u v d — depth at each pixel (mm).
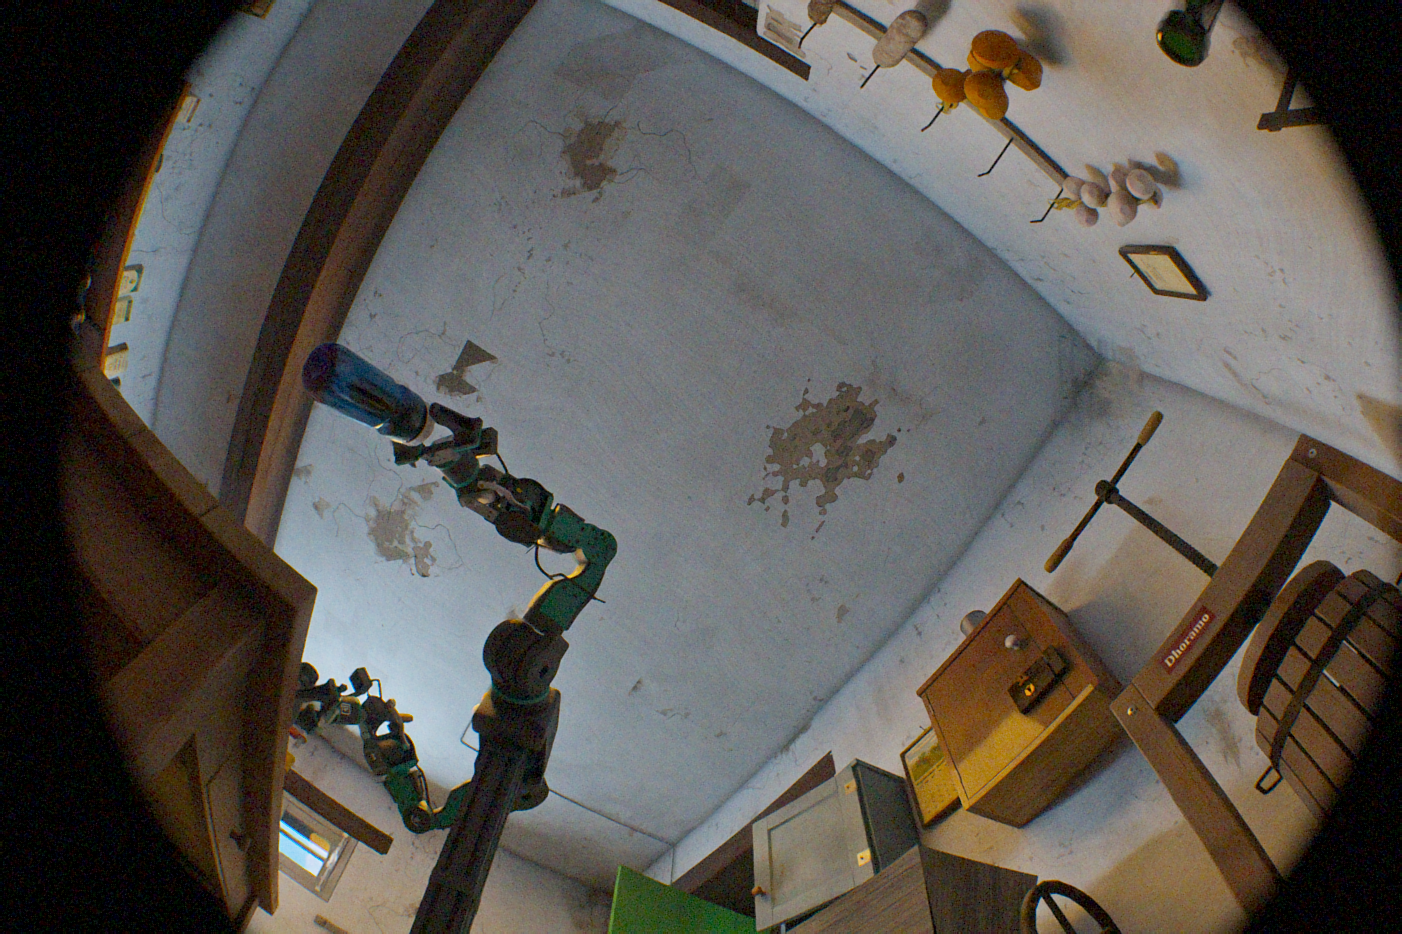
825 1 779
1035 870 1051
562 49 1603
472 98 1642
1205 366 1216
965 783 1197
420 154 1643
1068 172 968
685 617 2233
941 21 758
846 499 2098
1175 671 746
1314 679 433
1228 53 365
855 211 1799
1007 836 1198
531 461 2049
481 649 2286
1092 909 699
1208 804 551
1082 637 1374
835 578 2192
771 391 1981
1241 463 1145
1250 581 687
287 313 1561
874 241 1828
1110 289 1339
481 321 1894
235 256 1747
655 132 1712
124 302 1264
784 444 2037
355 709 884
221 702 445
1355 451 762
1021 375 1968
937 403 1995
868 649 2293
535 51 1599
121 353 1353
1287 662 490
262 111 1553
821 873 1358
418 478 2063
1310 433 924
